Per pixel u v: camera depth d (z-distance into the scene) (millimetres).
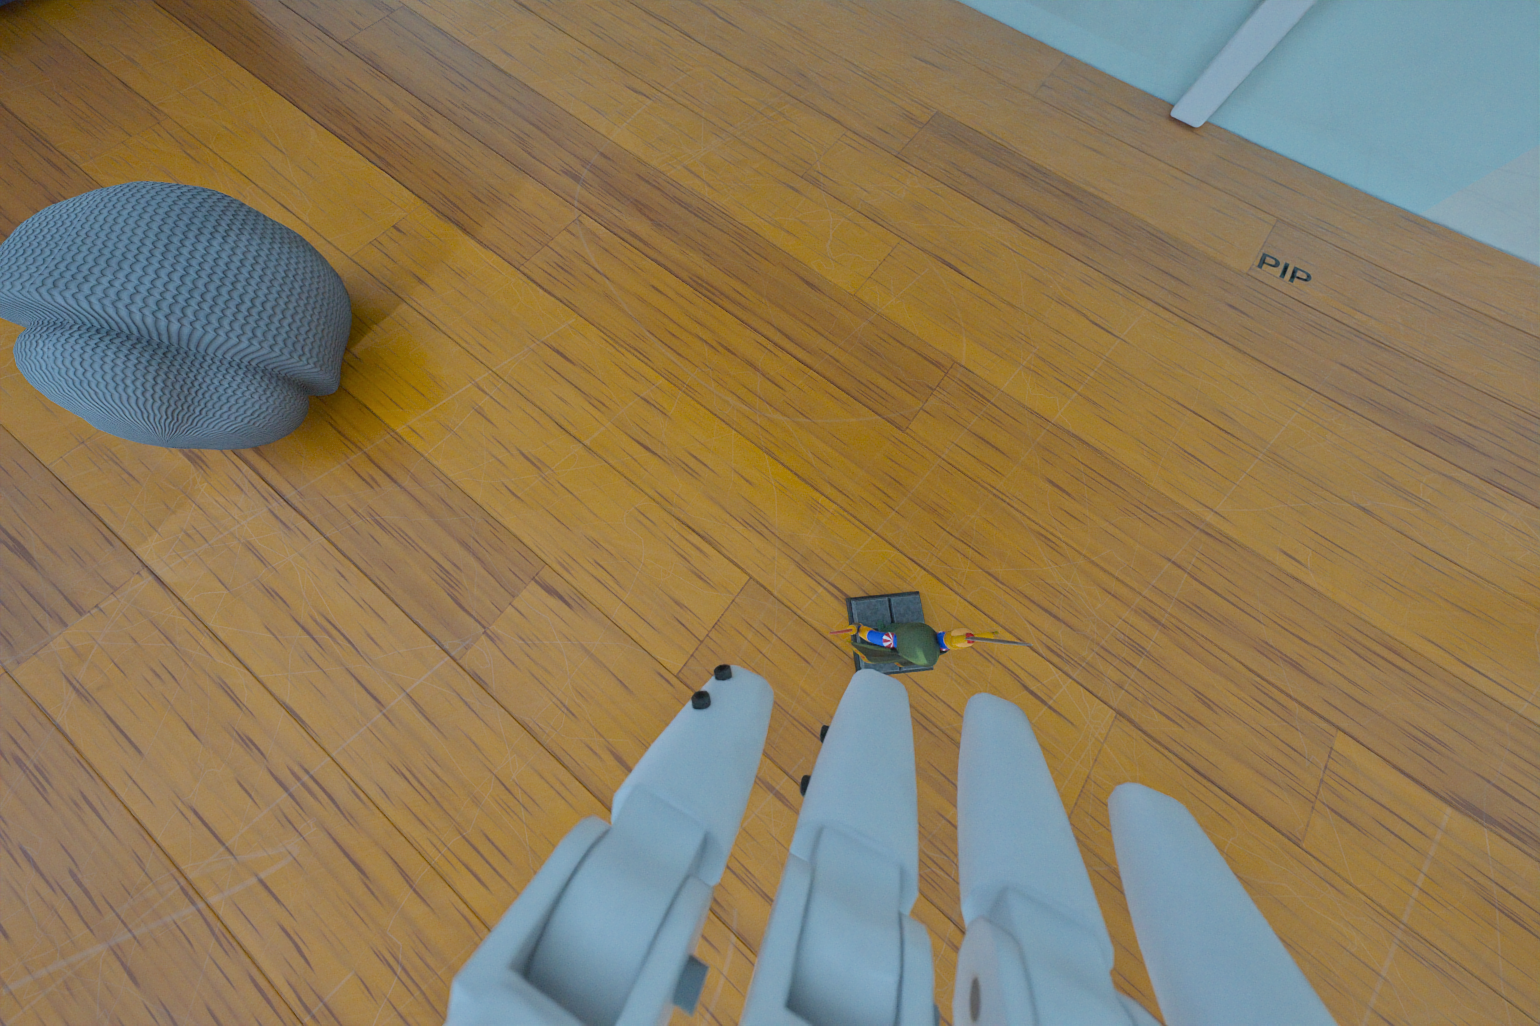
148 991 122
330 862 130
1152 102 232
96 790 134
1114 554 162
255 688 142
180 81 216
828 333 186
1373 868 137
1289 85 207
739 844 134
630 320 185
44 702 140
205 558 153
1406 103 194
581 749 140
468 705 142
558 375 177
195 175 200
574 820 134
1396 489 173
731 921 128
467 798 135
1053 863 51
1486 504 172
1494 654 157
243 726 139
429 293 186
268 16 230
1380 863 138
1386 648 156
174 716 140
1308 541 166
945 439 174
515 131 214
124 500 158
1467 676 154
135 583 150
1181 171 218
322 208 197
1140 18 218
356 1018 121
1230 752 145
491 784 136
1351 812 141
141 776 135
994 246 202
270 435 149
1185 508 168
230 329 131
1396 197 214
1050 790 60
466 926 127
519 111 218
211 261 130
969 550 161
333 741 139
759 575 157
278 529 157
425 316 183
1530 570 165
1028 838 53
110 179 198
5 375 170
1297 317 195
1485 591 163
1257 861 137
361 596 151
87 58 217
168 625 147
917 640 110
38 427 165
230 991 122
